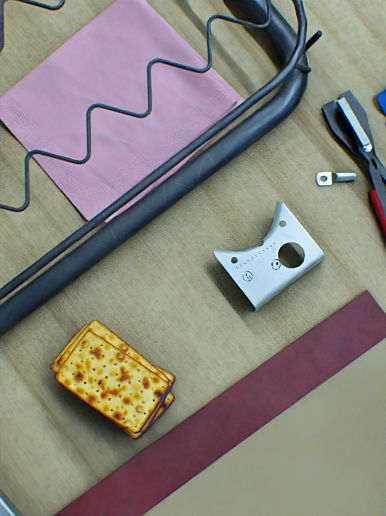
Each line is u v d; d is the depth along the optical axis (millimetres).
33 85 840
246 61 854
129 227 803
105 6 864
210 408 791
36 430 793
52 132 839
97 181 831
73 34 859
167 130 838
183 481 780
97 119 840
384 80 850
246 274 792
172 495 779
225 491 779
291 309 811
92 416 795
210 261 820
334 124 835
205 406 791
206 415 790
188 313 811
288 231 798
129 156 833
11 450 790
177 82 845
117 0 853
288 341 806
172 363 803
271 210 828
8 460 789
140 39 852
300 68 809
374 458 784
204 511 777
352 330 803
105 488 779
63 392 799
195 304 813
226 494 779
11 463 788
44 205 829
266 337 807
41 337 808
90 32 848
